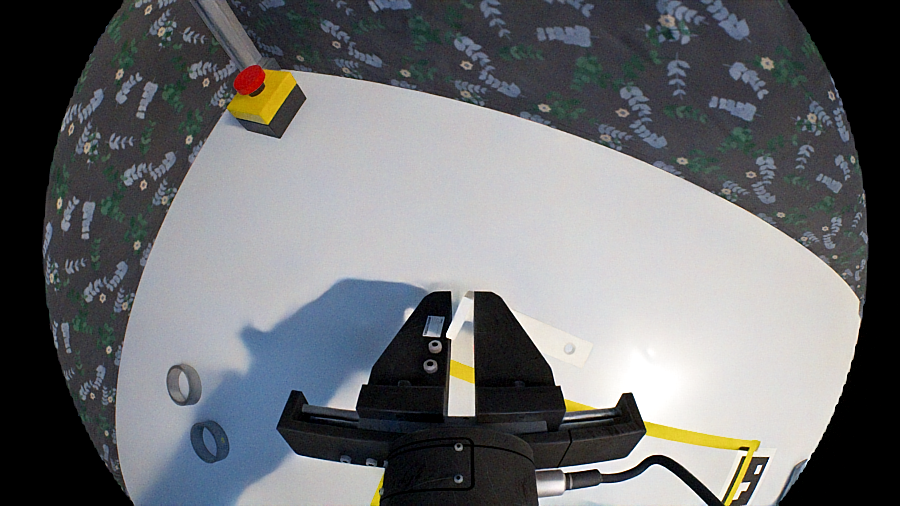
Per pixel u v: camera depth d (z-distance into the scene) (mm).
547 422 120
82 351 222
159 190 339
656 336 287
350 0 268
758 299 286
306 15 301
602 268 310
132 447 264
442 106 374
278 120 359
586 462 120
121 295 304
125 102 234
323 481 264
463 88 352
